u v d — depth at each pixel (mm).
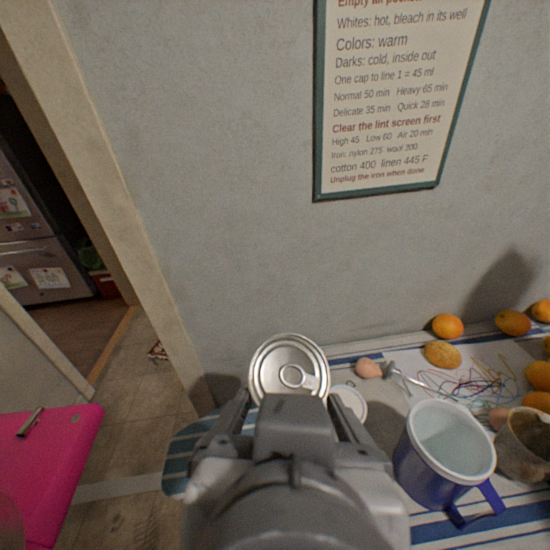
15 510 487
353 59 319
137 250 425
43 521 536
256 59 315
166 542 965
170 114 336
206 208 413
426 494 341
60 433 657
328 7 290
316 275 517
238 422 166
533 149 423
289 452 89
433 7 301
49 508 552
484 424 449
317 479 75
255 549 53
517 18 323
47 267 2123
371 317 609
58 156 1585
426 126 374
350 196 431
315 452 88
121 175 359
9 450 632
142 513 1044
